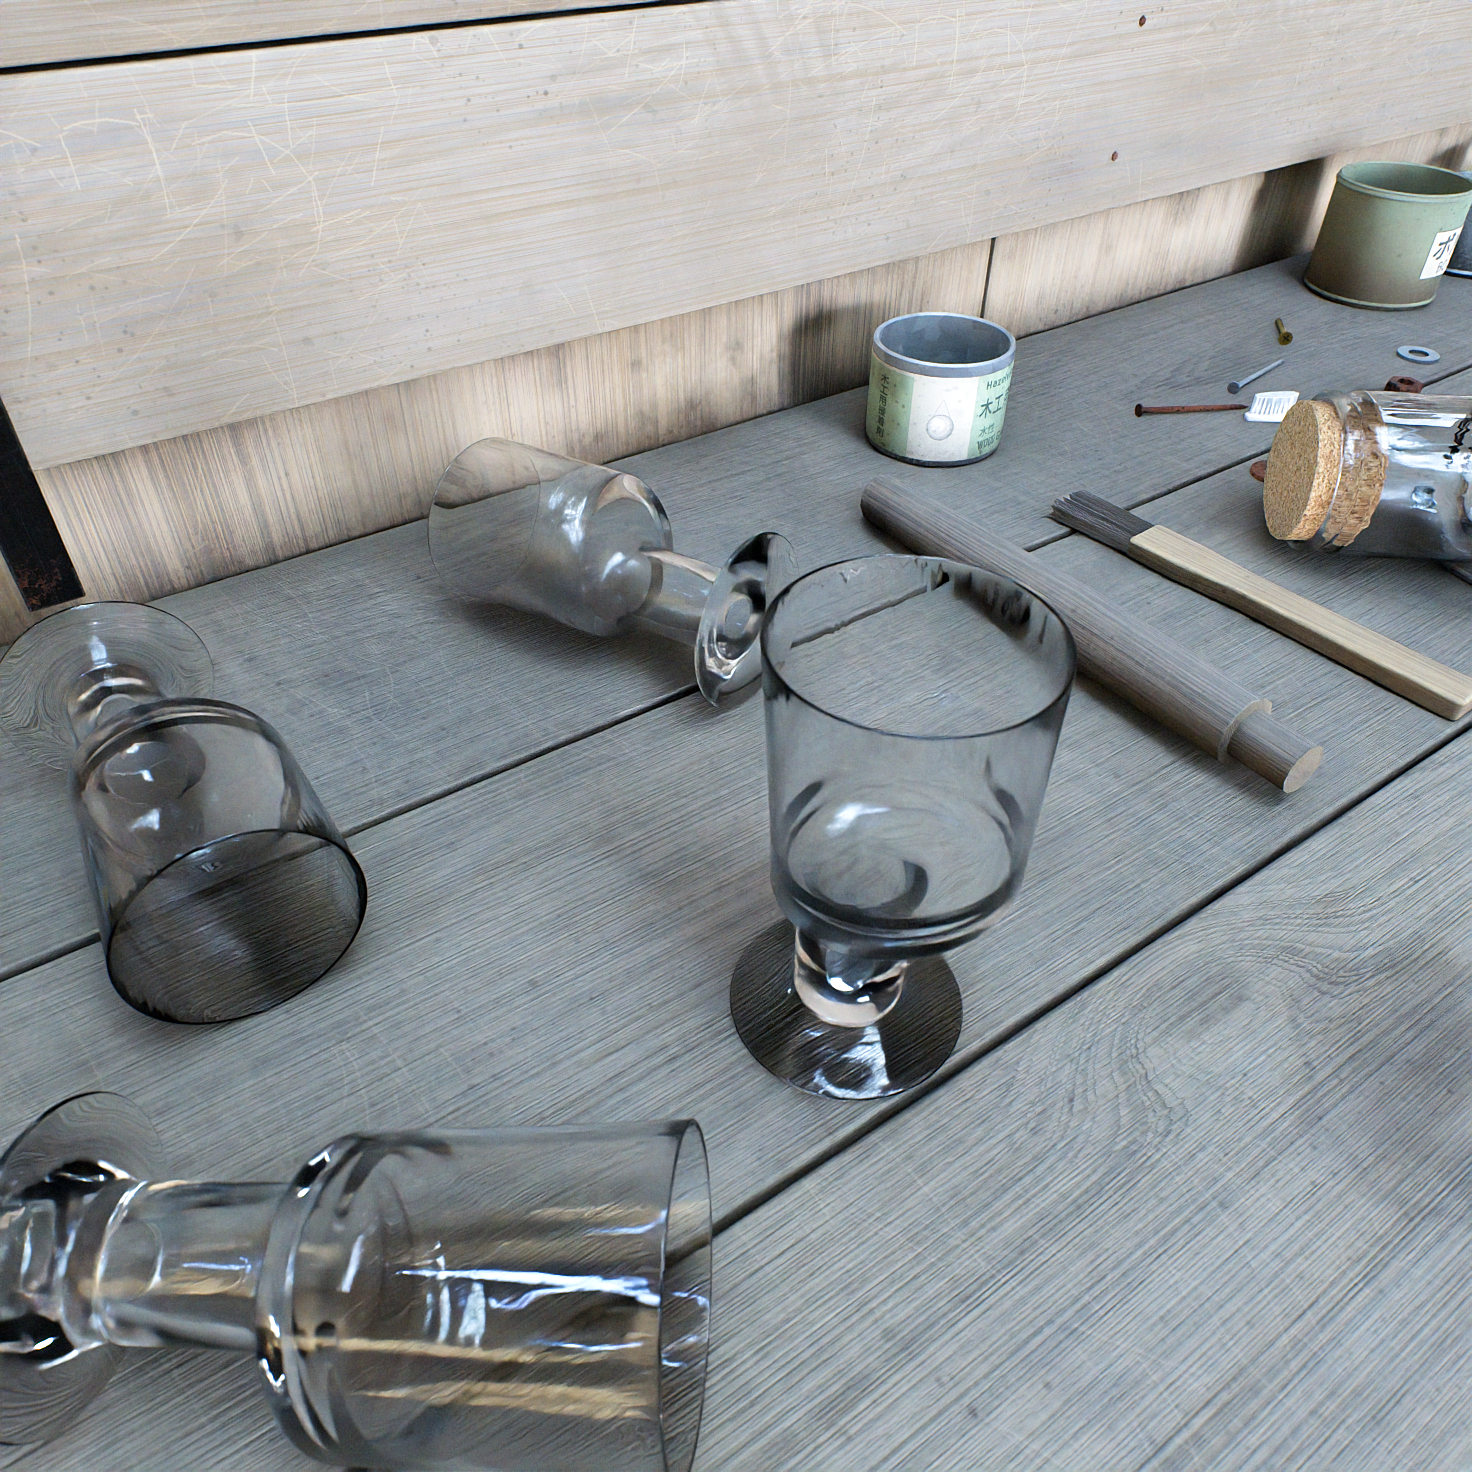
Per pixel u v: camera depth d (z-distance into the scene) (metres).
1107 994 0.376
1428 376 0.757
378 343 0.530
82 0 0.403
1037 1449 0.274
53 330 0.452
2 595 0.514
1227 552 0.588
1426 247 0.817
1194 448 0.676
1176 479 0.647
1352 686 0.503
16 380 0.454
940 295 0.744
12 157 0.416
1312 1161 0.331
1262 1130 0.339
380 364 0.535
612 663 0.512
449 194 0.511
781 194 0.611
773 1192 0.327
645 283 0.593
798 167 0.608
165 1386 0.284
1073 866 0.420
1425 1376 0.287
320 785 0.451
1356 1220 0.318
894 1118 0.342
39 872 0.415
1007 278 0.771
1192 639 0.529
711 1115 0.342
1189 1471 0.271
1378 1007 0.373
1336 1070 0.355
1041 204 0.725
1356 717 0.486
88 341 0.461
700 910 0.403
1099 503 0.607
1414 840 0.431
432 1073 0.352
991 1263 0.308
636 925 0.398
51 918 0.398
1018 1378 0.287
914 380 0.626
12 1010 0.369
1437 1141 0.336
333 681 0.501
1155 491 0.636
